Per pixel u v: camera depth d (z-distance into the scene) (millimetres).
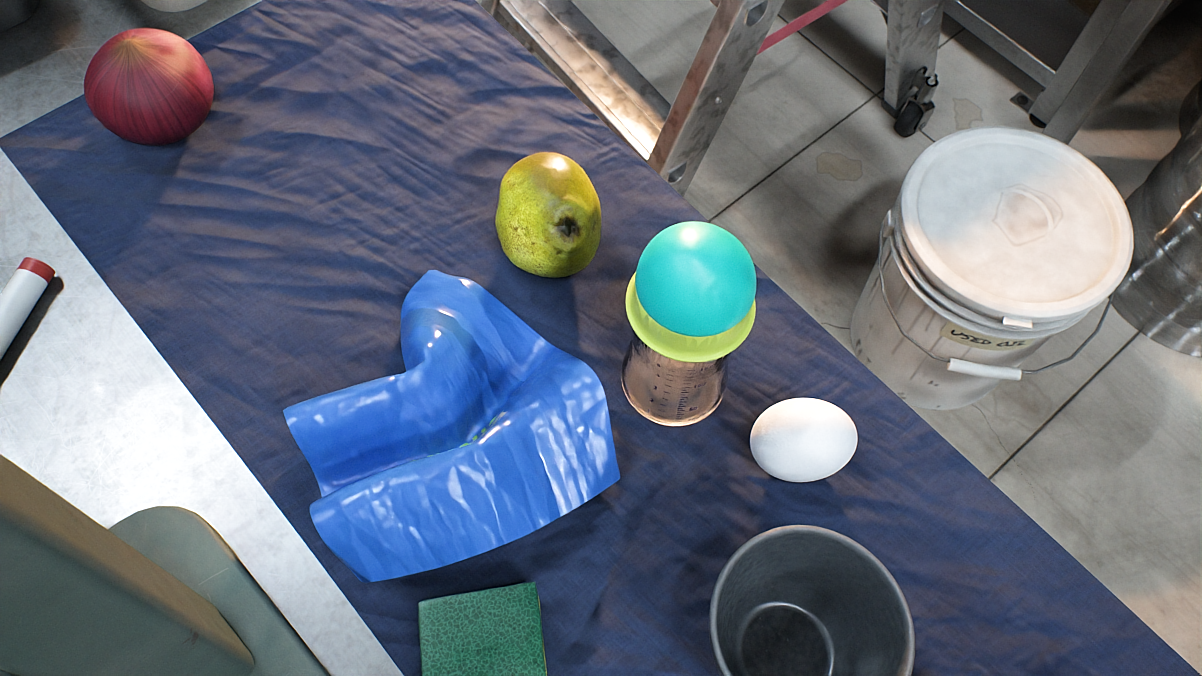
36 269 563
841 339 1586
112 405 545
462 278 581
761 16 1211
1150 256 1527
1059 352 1593
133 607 336
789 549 471
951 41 1885
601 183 625
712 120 1333
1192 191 1421
